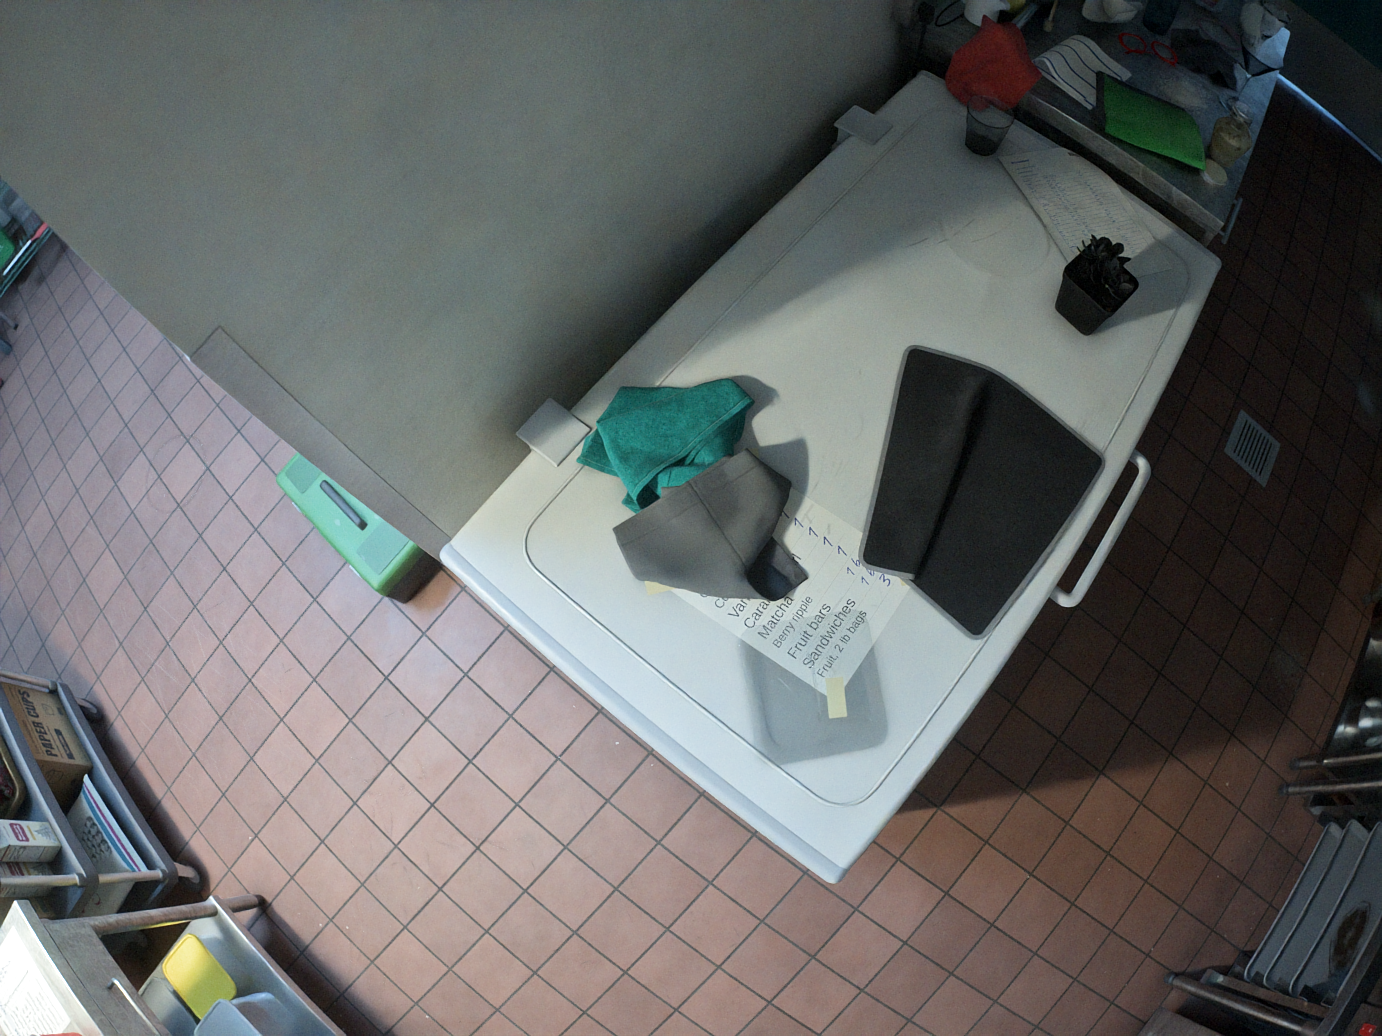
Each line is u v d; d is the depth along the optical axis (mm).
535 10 645
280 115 508
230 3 397
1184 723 1666
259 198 546
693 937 1593
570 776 1736
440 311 853
